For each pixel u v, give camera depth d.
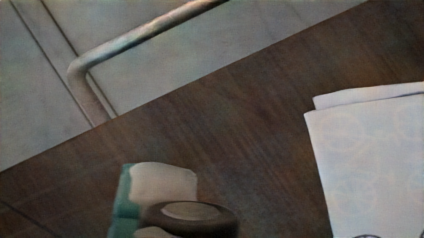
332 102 0.448
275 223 0.469
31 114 1.421
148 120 0.482
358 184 0.440
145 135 0.483
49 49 1.407
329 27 0.457
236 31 1.337
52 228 0.499
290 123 0.464
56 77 1.407
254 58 0.467
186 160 0.478
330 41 0.457
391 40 0.450
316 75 0.460
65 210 0.496
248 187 0.471
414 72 0.448
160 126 0.481
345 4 1.297
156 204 0.171
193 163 0.478
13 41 1.421
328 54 0.458
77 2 1.392
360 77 0.455
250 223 0.472
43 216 0.500
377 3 0.451
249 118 0.469
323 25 0.458
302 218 0.466
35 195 0.500
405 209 0.438
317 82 0.460
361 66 0.454
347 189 0.440
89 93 0.540
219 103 0.473
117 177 0.488
